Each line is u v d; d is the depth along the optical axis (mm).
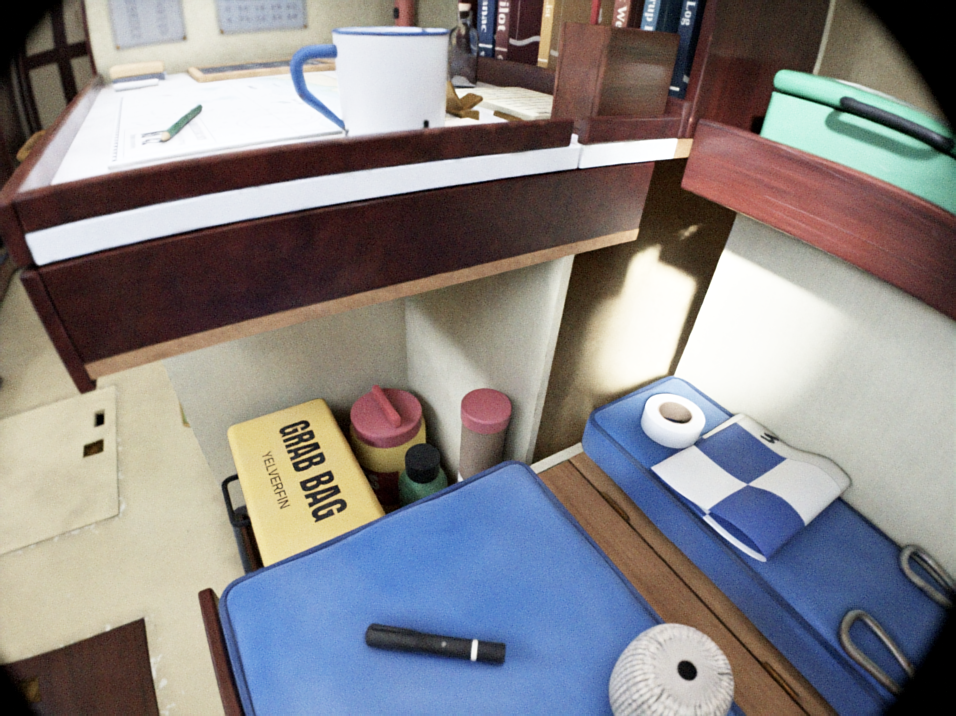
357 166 302
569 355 977
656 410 550
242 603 385
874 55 520
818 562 427
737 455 529
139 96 557
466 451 620
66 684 697
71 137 389
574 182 401
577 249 450
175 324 297
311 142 281
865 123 333
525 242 412
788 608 396
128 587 855
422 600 394
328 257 327
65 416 1198
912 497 427
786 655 407
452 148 328
